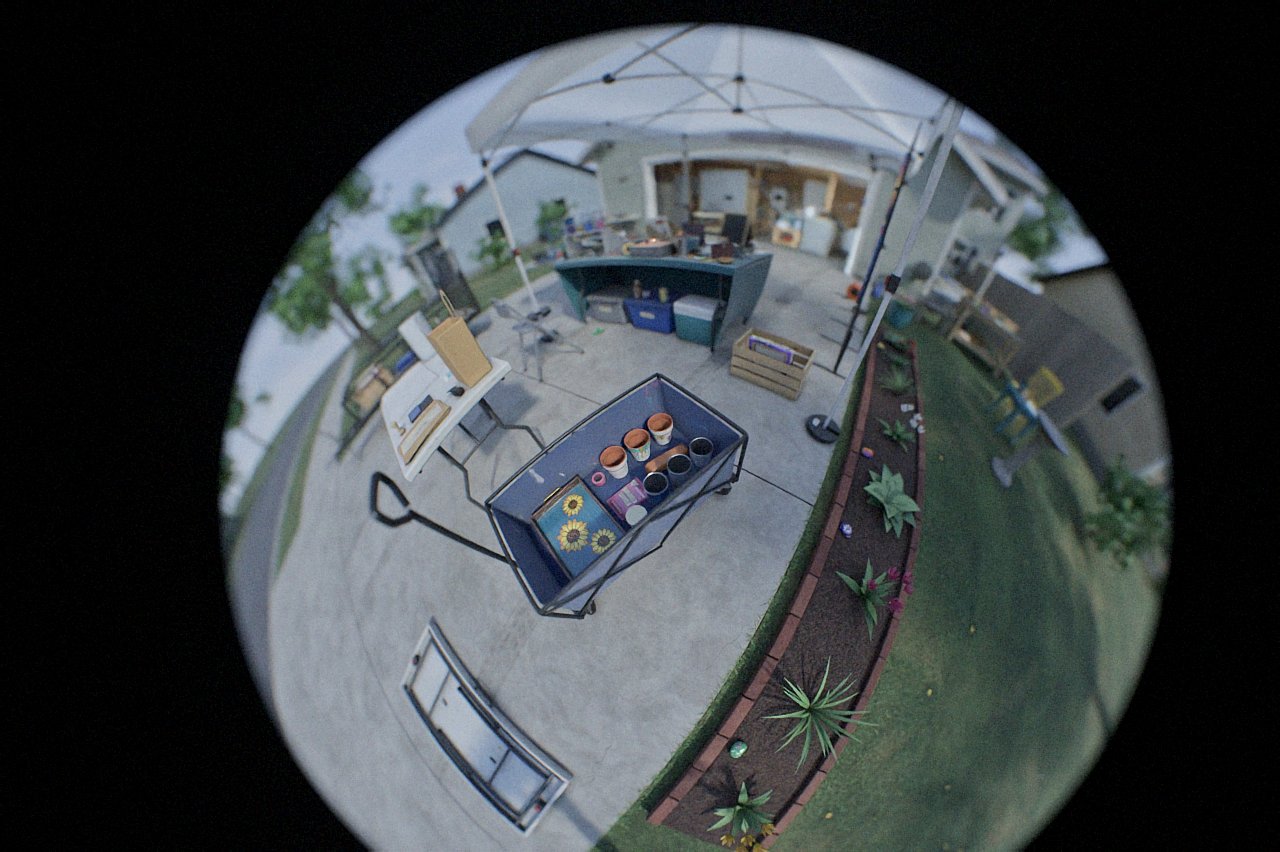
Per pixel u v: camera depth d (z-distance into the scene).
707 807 0.652
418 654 0.857
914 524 1.149
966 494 1.340
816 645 0.988
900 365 1.874
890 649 0.919
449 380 0.784
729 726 0.826
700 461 0.972
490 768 0.640
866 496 1.298
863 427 1.480
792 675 0.937
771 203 6.086
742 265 1.202
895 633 0.950
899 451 1.442
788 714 0.792
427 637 0.919
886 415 1.583
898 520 1.155
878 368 1.853
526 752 0.705
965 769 0.525
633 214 3.968
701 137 1.226
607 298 1.900
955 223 1.374
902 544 1.171
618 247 1.502
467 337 0.596
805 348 1.560
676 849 0.538
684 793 0.674
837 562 1.148
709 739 0.834
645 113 0.711
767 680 0.913
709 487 0.992
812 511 1.300
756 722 0.850
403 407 0.742
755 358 1.526
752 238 2.792
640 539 0.844
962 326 2.673
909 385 1.786
